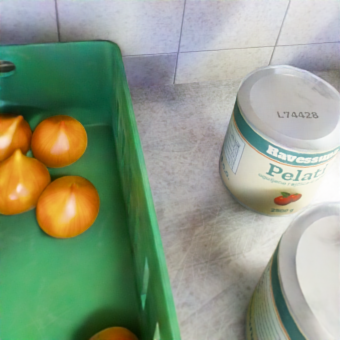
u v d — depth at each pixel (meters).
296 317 0.354
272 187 0.551
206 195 0.601
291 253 0.399
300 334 0.355
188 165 0.636
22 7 0.610
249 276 0.523
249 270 0.529
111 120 0.651
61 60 0.560
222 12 0.730
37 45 0.536
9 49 0.526
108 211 0.551
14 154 0.511
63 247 0.507
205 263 0.526
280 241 0.405
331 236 0.420
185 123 0.700
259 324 0.430
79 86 0.599
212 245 0.546
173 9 0.693
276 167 0.526
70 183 0.500
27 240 0.507
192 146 0.665
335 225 0.430
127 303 0.472
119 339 0.393
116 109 0.582
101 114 0.649
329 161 0.539
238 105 0.545
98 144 0.630
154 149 0.648
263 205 0.578
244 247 0.551
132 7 0.666
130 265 0.503
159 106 0.721
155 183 0.602
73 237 0.518
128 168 0.495
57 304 0.462
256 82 0.583
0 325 0.441
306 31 0.827
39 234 0.515
